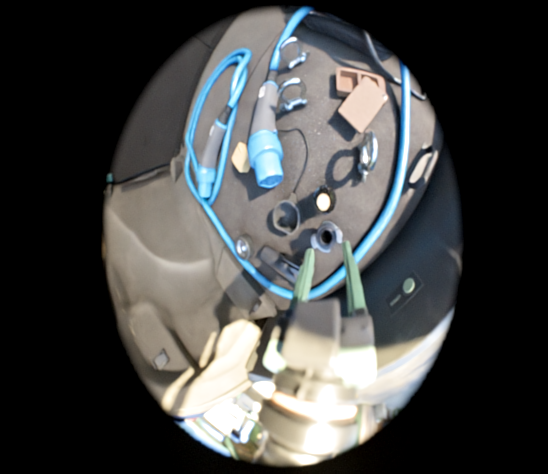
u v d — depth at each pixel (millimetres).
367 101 115
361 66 98
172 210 374
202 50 148
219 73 220
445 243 52
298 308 71
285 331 82
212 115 292
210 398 135
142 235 219
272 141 187
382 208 176
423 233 105
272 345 75
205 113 304
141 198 249
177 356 190
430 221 93
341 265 244
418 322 60
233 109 231
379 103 105
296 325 62
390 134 128
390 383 690
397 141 124
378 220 177
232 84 184
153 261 235
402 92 64
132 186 203
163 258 268
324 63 132
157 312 220
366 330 54
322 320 57
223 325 427
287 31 92
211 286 466
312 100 177
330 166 205
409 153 116
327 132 187
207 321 390
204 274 404
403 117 90
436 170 81
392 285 136
